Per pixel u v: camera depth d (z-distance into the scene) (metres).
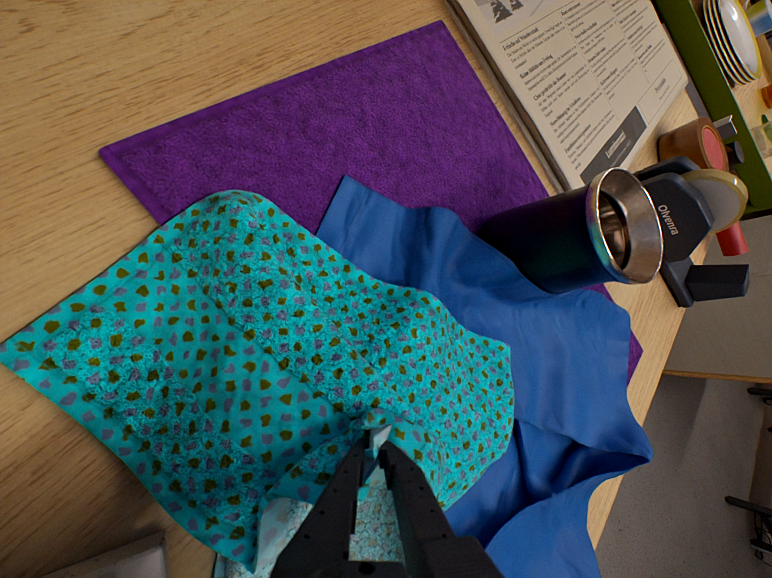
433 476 0.162
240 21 0.232
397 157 0.272
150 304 0.177
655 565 1.727
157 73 0.201
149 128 0.195
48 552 0.149
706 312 1.520
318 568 0.091
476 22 0.331
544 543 0.262
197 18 0.218
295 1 0.255
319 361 0.175
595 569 0.264
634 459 0.278
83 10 0.188
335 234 0.233
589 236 0.204
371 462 0.148
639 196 0.236
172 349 0.176
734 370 1.594
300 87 0.240
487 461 0.218
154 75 0.200
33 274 0.161
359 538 0.184
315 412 0.168
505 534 0.239
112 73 0.190
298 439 0.164
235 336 0.173
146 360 0.172
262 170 0.218
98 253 0.174
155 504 0.169
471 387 0.233
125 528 0.162
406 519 0.117
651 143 0.516
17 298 0.157
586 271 0.222
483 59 0.346
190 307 0.181
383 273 0.244
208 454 0.158
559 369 0.304
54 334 0.158
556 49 0.395
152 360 0.173
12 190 0.162
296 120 0.235
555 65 0.389
